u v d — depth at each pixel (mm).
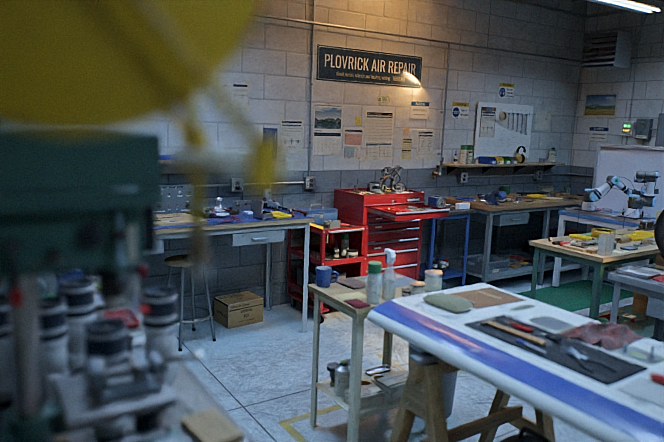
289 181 4945
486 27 5925
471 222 6282
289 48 4739
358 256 4847
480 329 2263
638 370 1928
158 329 1503
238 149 4638
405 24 5351
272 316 4790
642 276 3323
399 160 5578
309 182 4993
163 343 1518
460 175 6008
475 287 2884
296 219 4218
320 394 3461
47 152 921
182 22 474
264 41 4609
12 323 1000
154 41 464
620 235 4240
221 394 3415
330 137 5093
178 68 478
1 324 1395
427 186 5836
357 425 2761
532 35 6327
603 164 6029
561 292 5780
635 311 4564
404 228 5094
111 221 1022
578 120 6953
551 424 2637
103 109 451
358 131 5254
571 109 6921
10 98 416
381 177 5011
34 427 1024
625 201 5863
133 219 1043
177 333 4342
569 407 1748
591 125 6814
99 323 1299
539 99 6569
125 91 458
